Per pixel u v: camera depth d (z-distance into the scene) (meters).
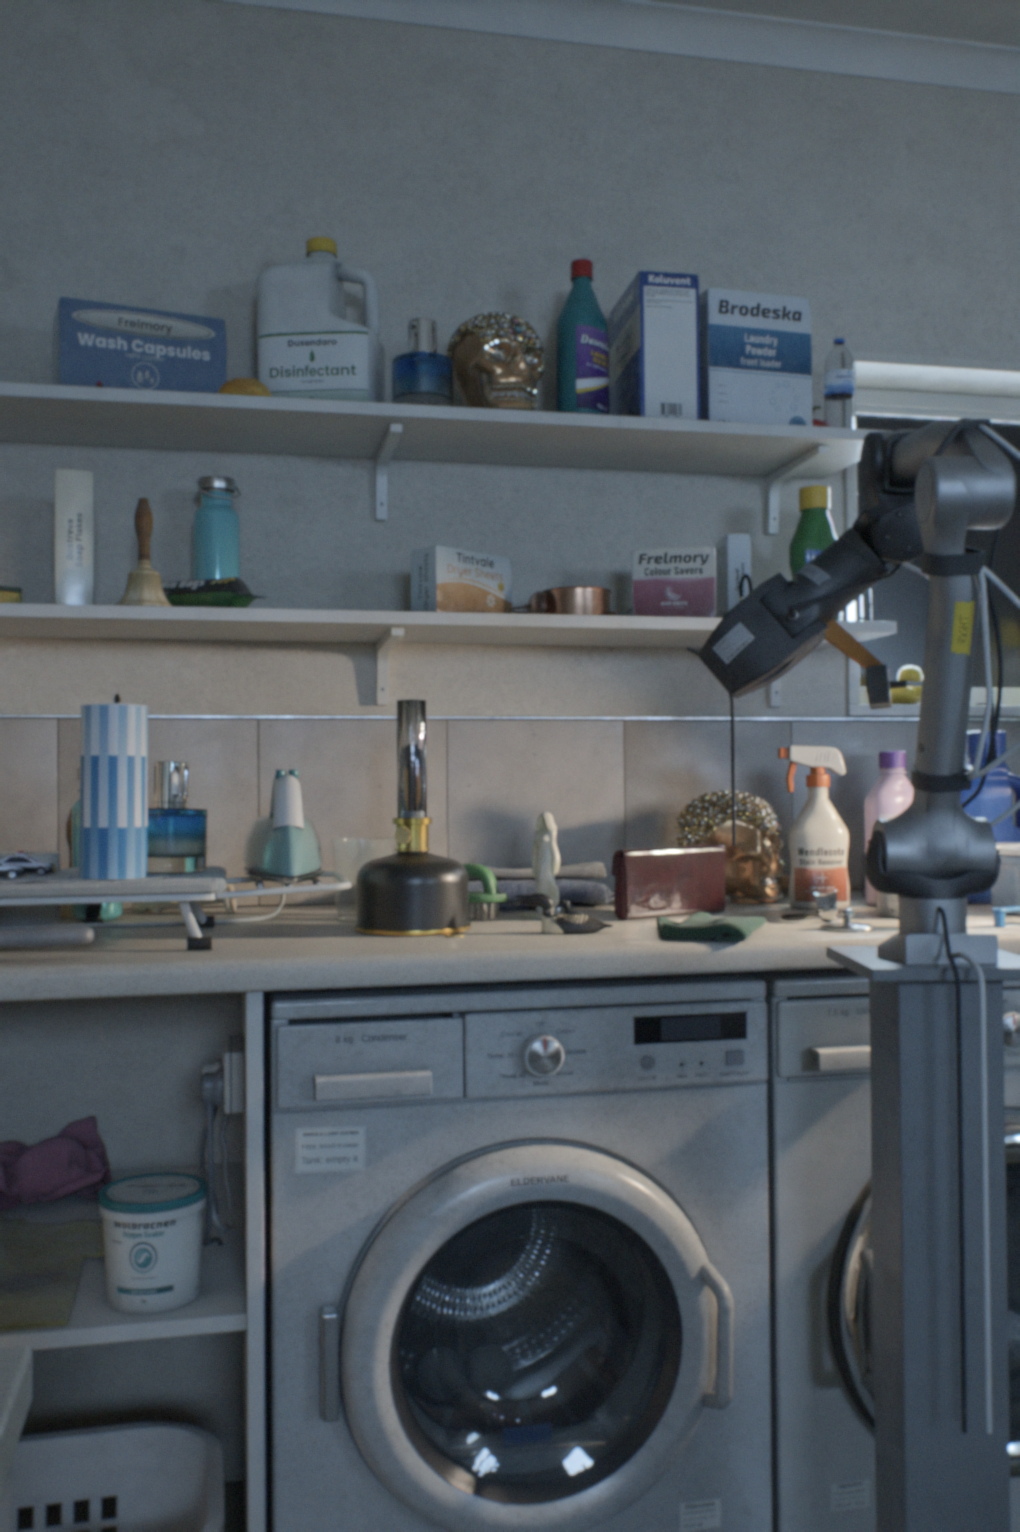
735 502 2.240
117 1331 1.418
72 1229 1.712
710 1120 1.562
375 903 1.637
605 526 2.190
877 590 2.460
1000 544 2.517
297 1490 1.451
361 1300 1.432
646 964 1.511
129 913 1.950
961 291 2.339
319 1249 1.462
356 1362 1.424
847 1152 1.599
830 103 2.292
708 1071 1.559
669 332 1.983
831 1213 1.593
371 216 2.116
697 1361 1.503
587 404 1.976
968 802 1.300
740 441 2.018
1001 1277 1.225
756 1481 1.566
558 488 2.174
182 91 2.056
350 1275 1.473
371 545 2.105
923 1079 1.228
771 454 2.099
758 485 2.249
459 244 2.146
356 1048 1.471
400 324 2.122
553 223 2.181
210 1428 2.025
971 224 2.346
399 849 1.680
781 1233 1.579
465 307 2.146
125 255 2.033
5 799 1.970
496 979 1.474
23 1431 1.968
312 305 1.922
